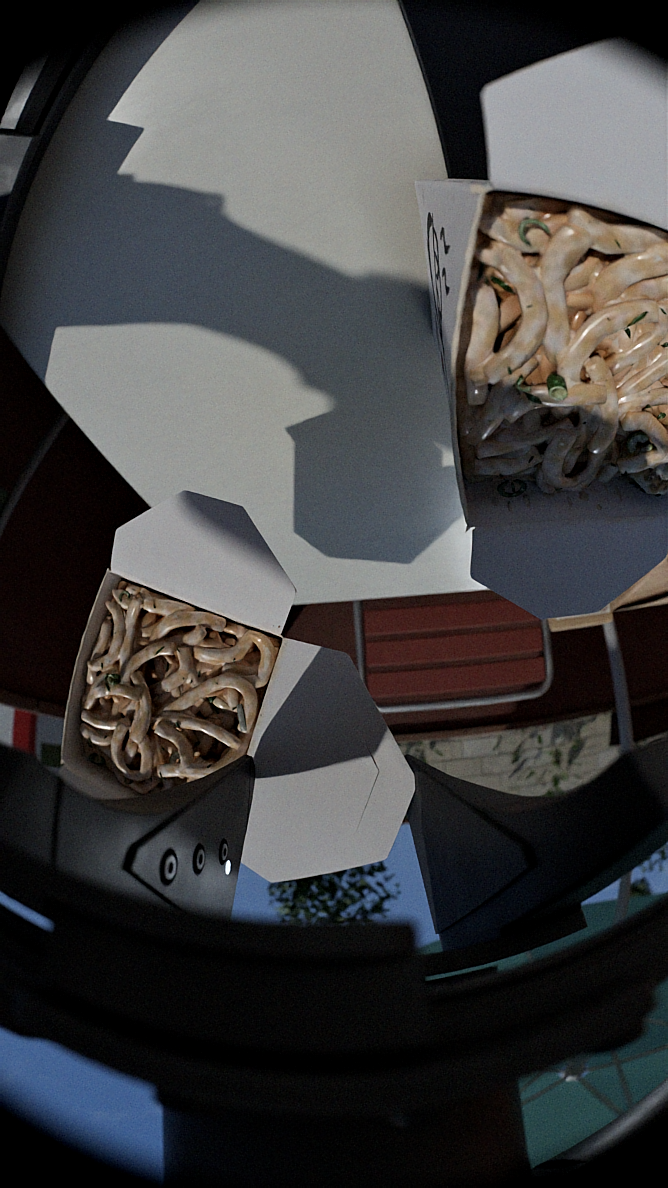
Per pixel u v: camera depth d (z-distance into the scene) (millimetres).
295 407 198
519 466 98
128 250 91
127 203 67
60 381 147
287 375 176
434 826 91
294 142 58
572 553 116
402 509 297
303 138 57
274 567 142
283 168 70
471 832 67
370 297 134
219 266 112
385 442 228
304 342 157
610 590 124
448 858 78
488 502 118
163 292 118
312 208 90
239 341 153
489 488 119
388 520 312
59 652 649
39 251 69
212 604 145
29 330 107
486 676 804
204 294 124
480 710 1300
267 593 143
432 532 330
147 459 224
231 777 100
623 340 56
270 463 242
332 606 1531
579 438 84
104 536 836
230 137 51
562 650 1342
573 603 130
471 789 82
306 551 357
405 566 391
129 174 54
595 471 97
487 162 61
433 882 86
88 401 167
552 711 1255
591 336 53
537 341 59
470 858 65
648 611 1341
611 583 122
